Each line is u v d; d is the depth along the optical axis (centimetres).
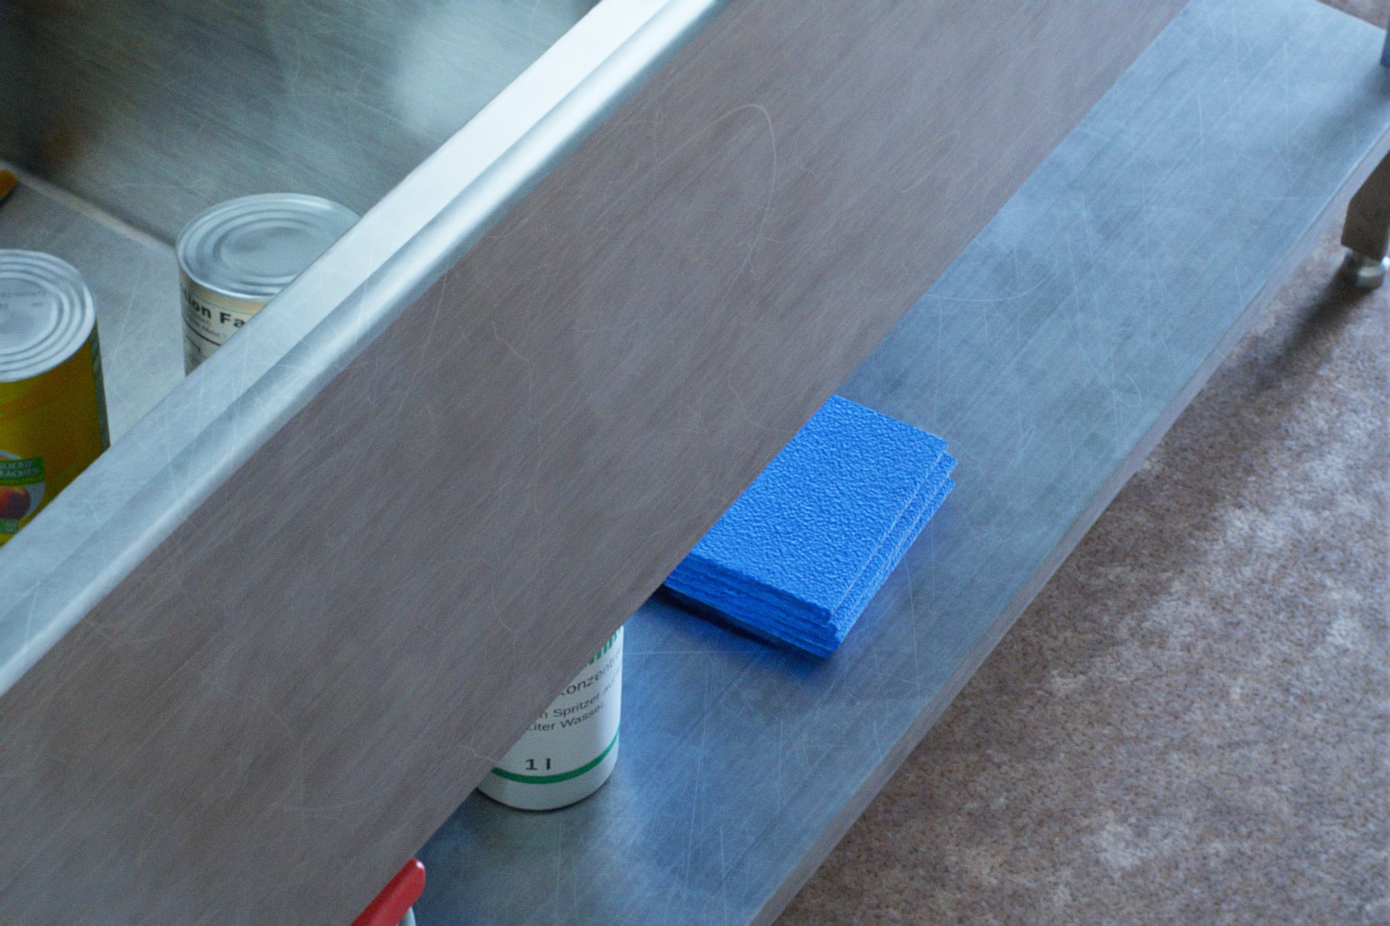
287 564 117.6
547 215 122.0
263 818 124.5
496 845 188.2
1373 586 230.9
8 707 104.4
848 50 140.7
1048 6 159.0
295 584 118.8
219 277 139.9
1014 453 210.0
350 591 122.7
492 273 120.2
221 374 113.0
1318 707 223.5
